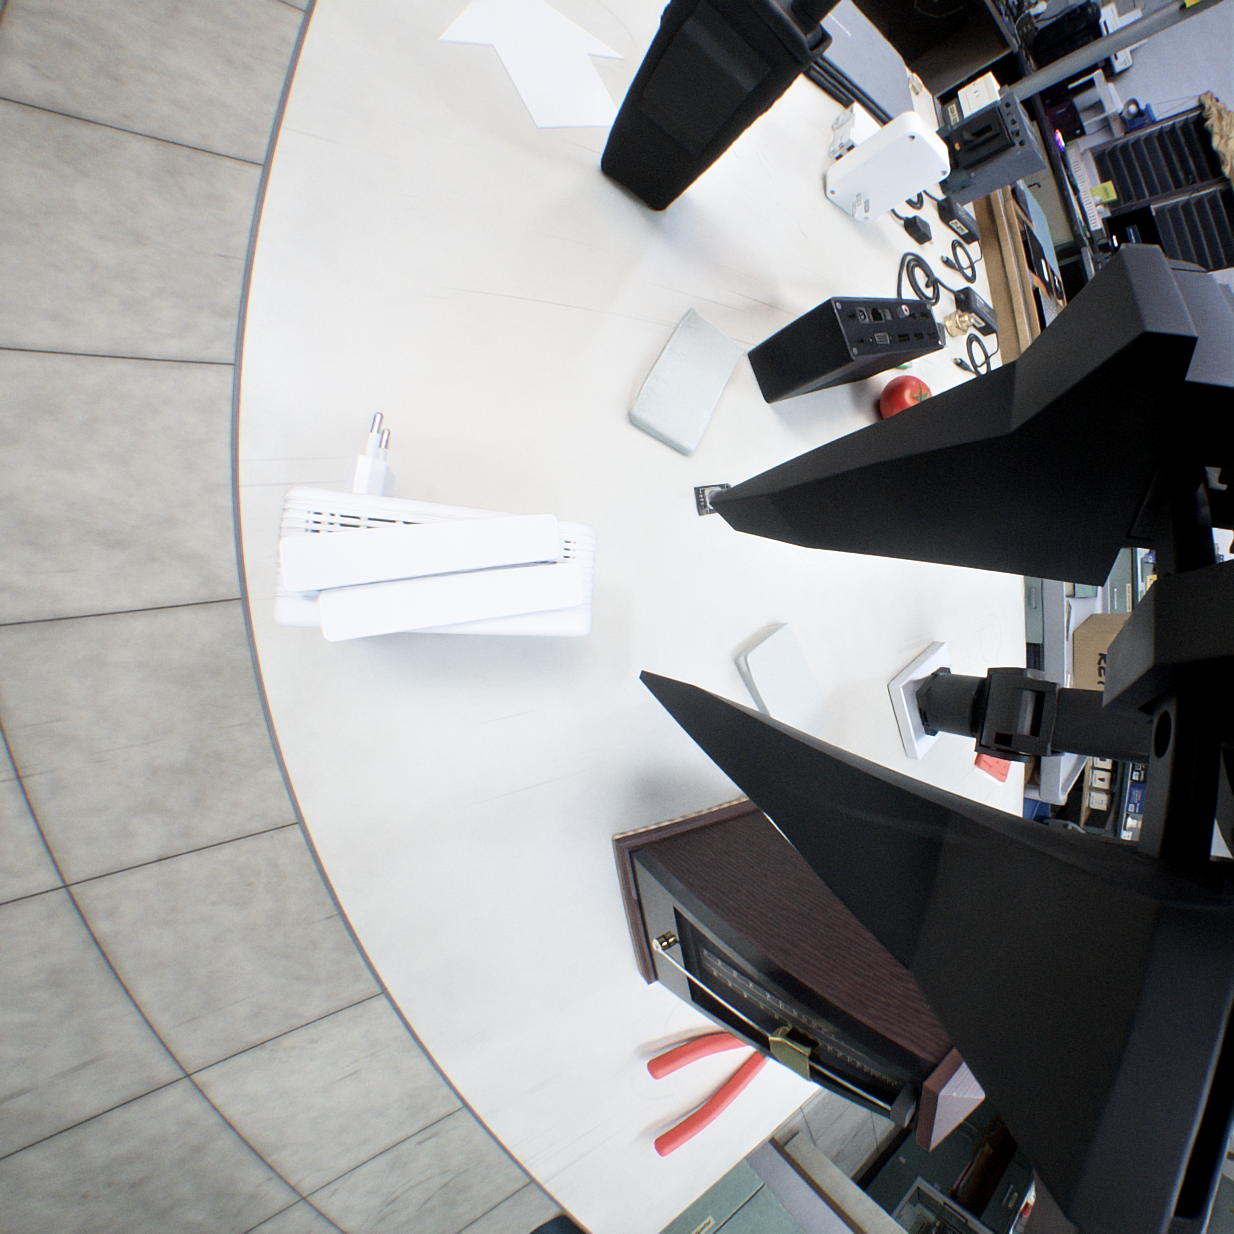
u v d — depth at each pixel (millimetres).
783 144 295
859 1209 878
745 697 296
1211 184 1519
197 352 263
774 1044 137
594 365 208
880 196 340
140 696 235
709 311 262
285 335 90
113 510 209
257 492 91
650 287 227
